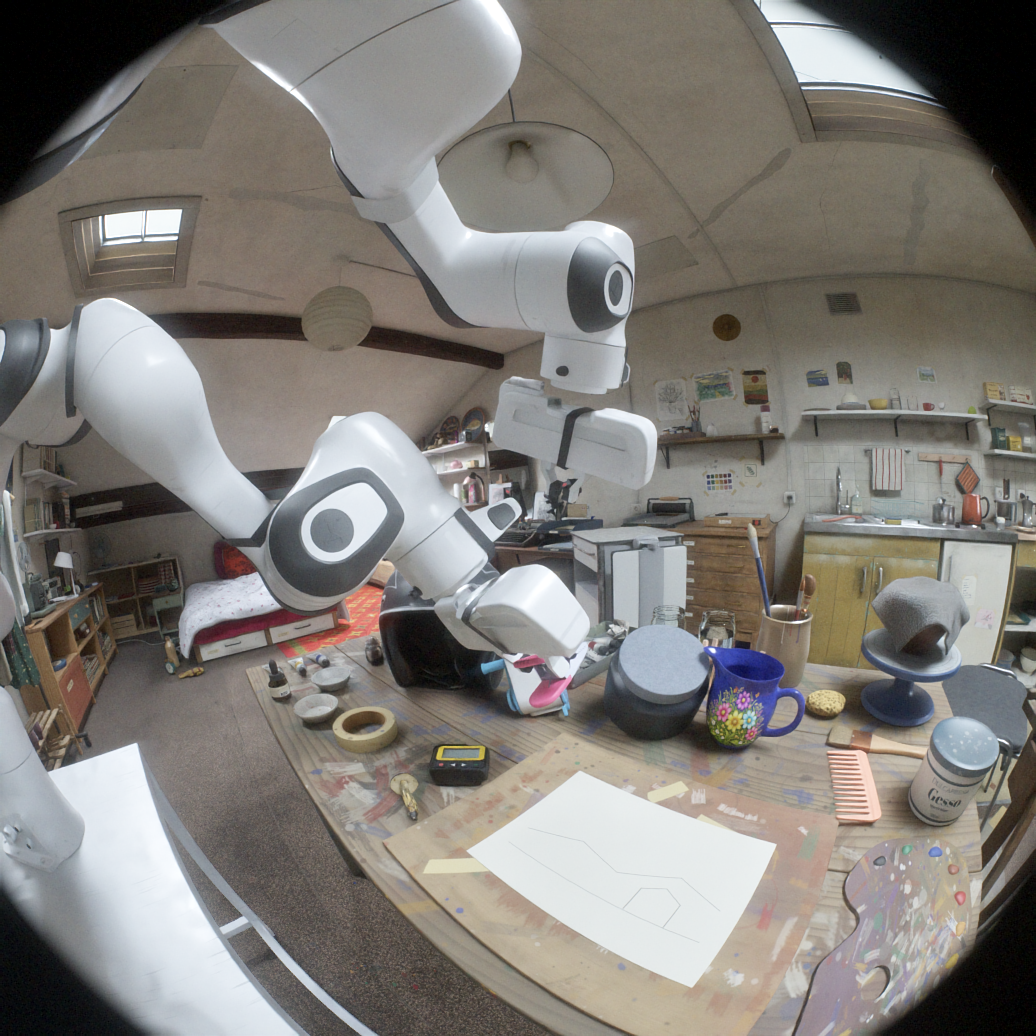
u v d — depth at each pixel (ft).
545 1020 0.371
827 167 1.975
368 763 1.515
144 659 7.391
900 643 1.125
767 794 1.042
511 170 1.399
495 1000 1.374
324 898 2.299
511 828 1.100
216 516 0.985
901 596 1.142
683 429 7.730
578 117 2.410
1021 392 1.781
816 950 0.324
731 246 4.865
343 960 1.606
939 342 3.387
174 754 3.991
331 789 1.307
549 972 0.520
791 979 0.272
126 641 8.518
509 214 1.828
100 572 8.079
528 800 1.248
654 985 0.420
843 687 1.553
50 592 4.264
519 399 1.417
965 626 2.972
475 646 1.415
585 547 5.867
